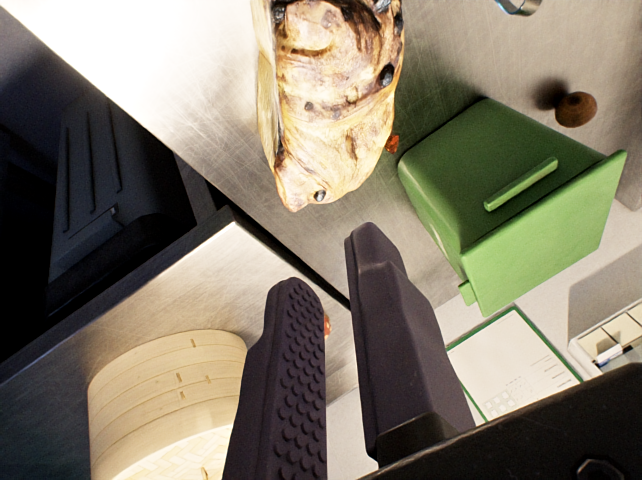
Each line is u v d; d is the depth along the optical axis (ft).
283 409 0.314
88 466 2.939
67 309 2.593
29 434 2.194
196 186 2.104
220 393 1.964
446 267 3.045
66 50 1.088
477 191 1.619
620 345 2.589
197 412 1.854
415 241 2.570
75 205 2.854
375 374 0.257
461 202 1.625
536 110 2.130
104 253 2.371
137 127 3.212
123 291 1.799
